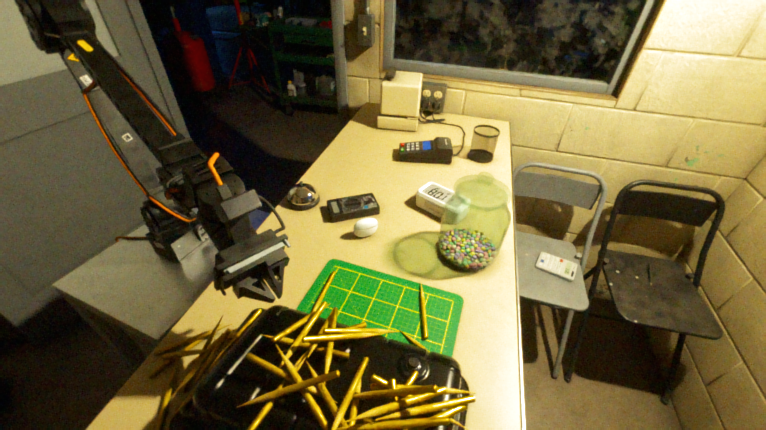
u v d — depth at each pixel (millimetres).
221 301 649
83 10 565
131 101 525
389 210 883
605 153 1346
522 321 1700
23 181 1316
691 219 1343
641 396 1436
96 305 749
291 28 2927
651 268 1392
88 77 658
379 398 406
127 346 981
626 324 1708
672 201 1326
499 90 1302
